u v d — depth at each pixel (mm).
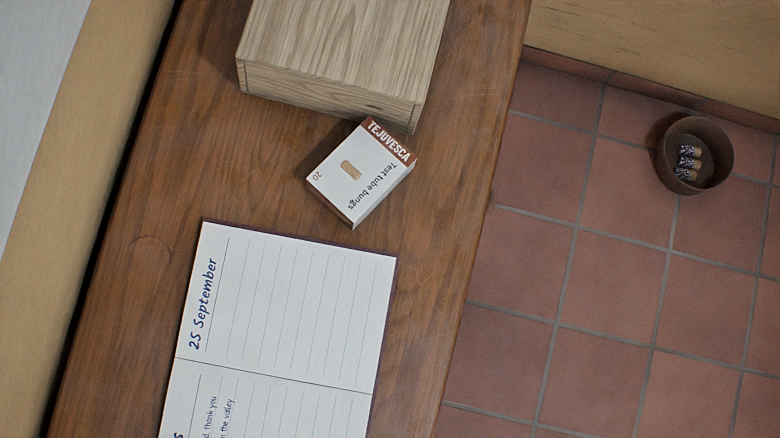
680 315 1910
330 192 1034
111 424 997
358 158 1046
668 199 1963
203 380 1003
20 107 739
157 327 1025
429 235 1076
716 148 1964
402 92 995
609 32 1795
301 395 1010
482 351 1858
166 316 1029
